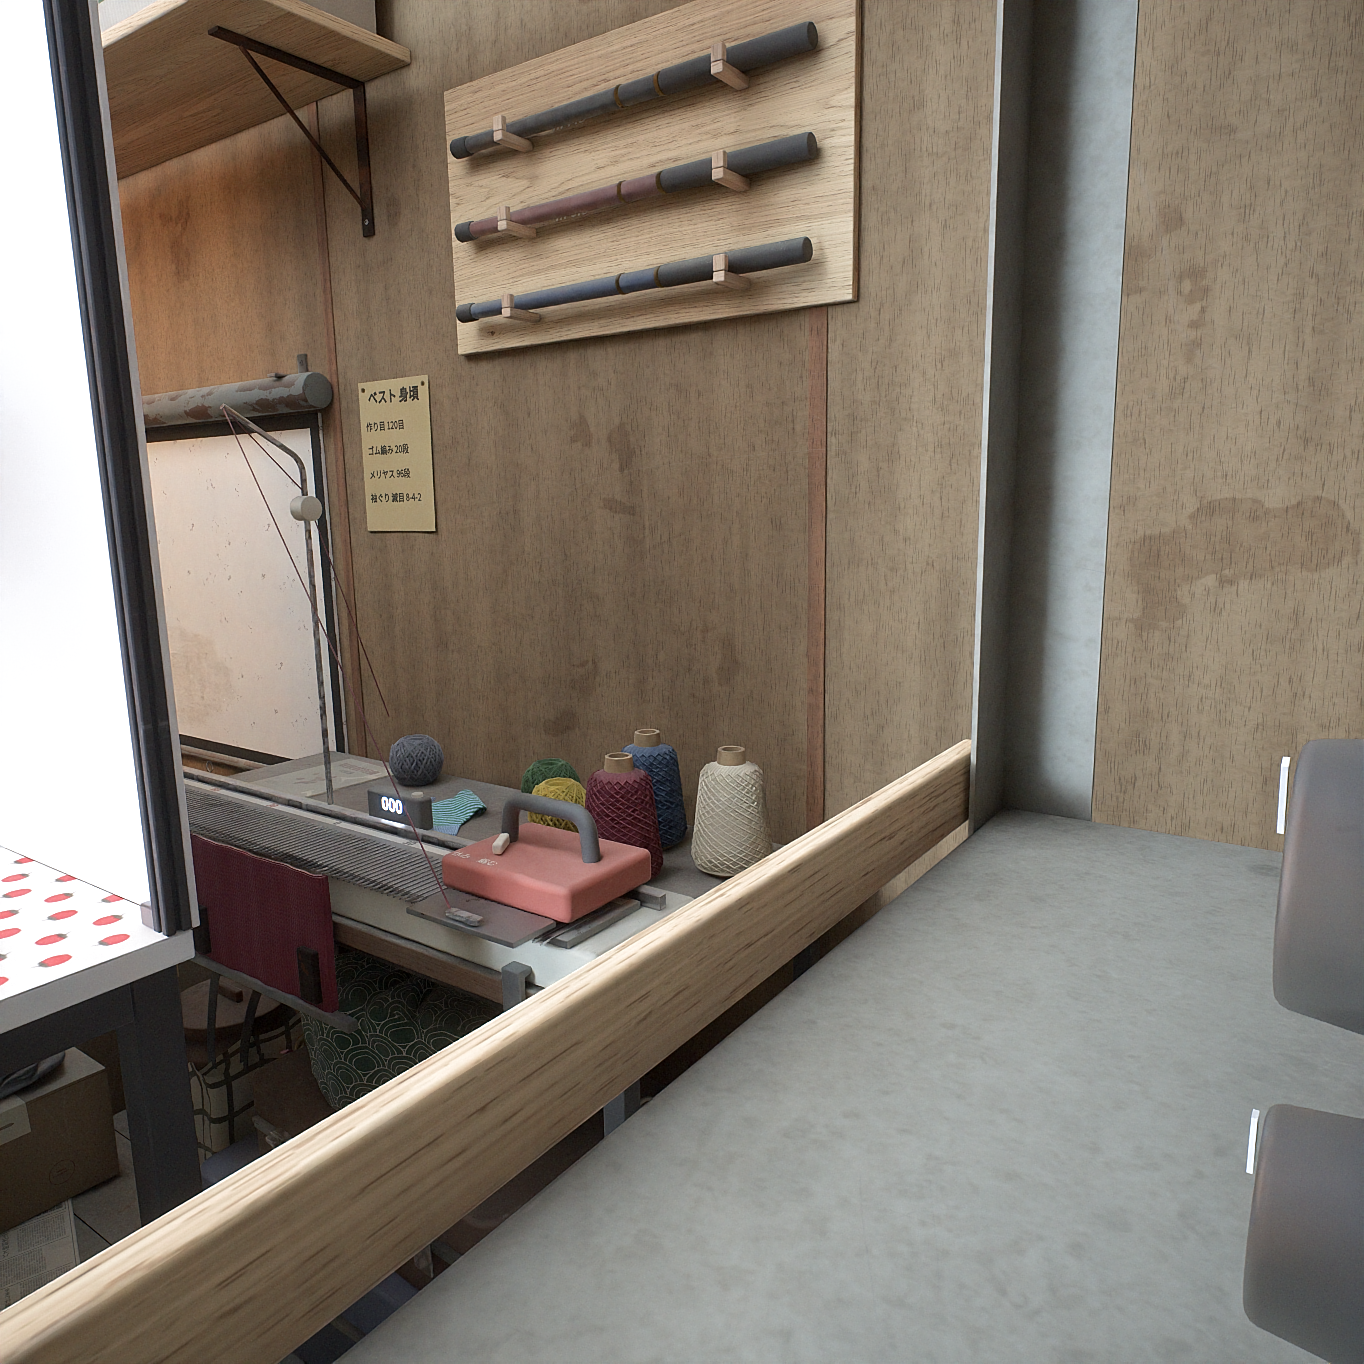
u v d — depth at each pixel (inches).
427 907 36.94
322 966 42.24
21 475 31.73
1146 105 36.98
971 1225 6.80
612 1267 6.49
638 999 8.40
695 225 47.99
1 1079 63.21
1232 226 36.03
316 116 63.00
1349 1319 4.32
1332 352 34.91
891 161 42.73
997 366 13.87
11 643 34.15
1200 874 12.89
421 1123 6.51
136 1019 29.17
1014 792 15.74
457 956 38.94
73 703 32.15
